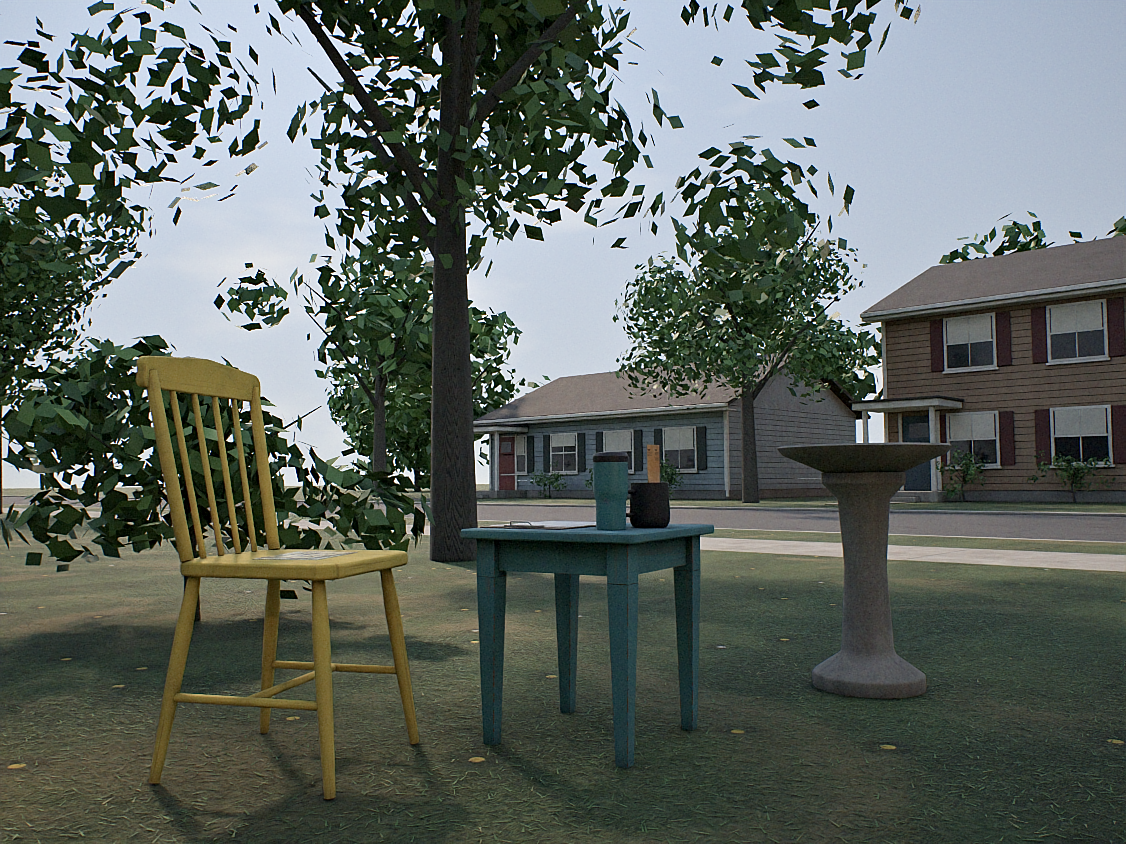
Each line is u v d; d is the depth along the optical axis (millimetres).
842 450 2618
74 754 2132
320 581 1893
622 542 1991
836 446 2620
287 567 1877
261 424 2337
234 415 2272
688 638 2311
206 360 2170
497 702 2198
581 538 2042
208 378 2175
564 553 2116
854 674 2676
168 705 1932
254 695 1923
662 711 2496
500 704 2209
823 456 2679
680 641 2322
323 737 1831
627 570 2014
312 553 2124
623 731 2011
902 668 2692
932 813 1719
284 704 1869
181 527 1966
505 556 2199
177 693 1942
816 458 2710
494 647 2190
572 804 1781
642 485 2199
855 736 2234
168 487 1969
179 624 1951
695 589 2323
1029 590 5118
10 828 1677
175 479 1976
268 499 2300
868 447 2588
